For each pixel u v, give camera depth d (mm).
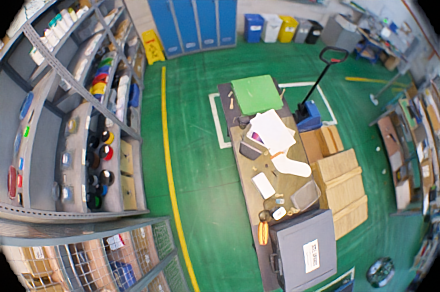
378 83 2230
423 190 642
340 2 1500
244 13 2075
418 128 798
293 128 1063
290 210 888
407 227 1122
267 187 879
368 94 2095
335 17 1936
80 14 555
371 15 1322
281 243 670
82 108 894
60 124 872
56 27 361
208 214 1599
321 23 2158
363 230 1363
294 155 1001
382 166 1637
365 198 1031
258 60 2276
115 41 1247
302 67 2238
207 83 2134
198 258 1434
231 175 1728
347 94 2071
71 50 893
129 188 1492
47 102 669
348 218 1019
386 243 1170
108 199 1118
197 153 1818
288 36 2316
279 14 2096
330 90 2087
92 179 1115
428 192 597
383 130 1629
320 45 2505
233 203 1631
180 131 1911
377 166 1647
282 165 972
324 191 1147
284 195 921
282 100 1140
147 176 1744
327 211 704
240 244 1480
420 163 768
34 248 190
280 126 1068
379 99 2069
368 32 1658
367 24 1631
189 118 1964
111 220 1327
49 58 399
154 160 1804
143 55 2319
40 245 159
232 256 1436
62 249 532
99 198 1114
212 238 1512
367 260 1159
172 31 1827
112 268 801
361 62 2431
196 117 1964
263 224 828
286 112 1105
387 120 1689
